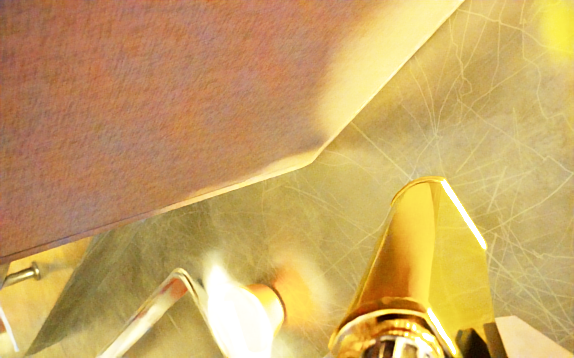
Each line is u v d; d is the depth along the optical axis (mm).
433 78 216
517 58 191
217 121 159
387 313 56
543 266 202
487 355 67
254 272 345
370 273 71
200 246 389
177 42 112
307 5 131
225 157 191
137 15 98
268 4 120
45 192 136
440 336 54
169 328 458
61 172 132
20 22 85
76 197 149
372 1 151
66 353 695
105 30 96
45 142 117
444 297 64
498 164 205
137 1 95
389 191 246
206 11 109
